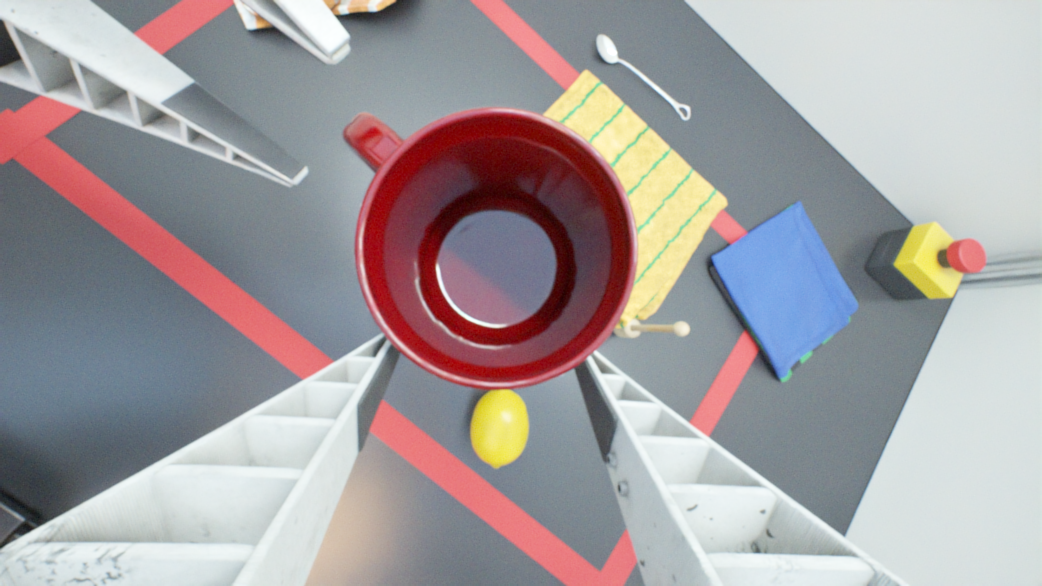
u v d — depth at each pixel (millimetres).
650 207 417
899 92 420
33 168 314
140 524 63
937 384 467
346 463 85
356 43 385
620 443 93
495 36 420
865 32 399
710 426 418
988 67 364
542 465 373
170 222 330
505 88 415
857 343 476
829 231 489
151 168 332
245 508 68
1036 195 416
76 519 55
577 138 108
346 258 357
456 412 362
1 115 314
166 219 330
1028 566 325
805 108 492
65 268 310
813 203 489
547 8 439
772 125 490
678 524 66
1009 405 403
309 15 92
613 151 416
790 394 446
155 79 125
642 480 80
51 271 308
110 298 314
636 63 456
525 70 423
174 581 53
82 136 324
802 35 434
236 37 361
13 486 287
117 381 308
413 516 343
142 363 313
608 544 378
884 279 485
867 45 406
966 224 481
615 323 107
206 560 52
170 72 129
